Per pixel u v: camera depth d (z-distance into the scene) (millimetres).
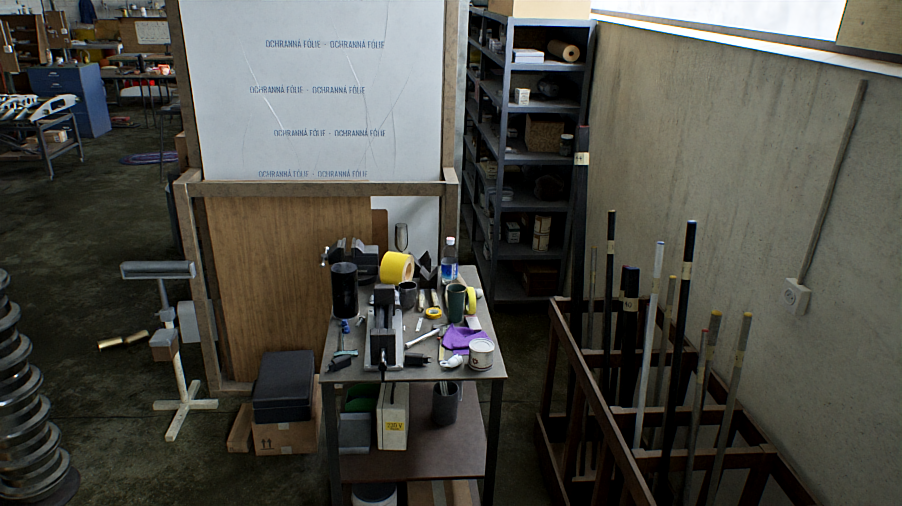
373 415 2428
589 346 2633
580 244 2535
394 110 2902
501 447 2975
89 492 2650
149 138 8553
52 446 2502
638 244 2917
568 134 3786
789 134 1779
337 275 2165
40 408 2460
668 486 2498
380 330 1931
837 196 1585
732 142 2087
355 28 2725
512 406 3267
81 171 7047
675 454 1759
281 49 2745
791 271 1778
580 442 2975
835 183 1592
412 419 2410
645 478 2385
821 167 1644
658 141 2680
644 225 2844
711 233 2235
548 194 3944
